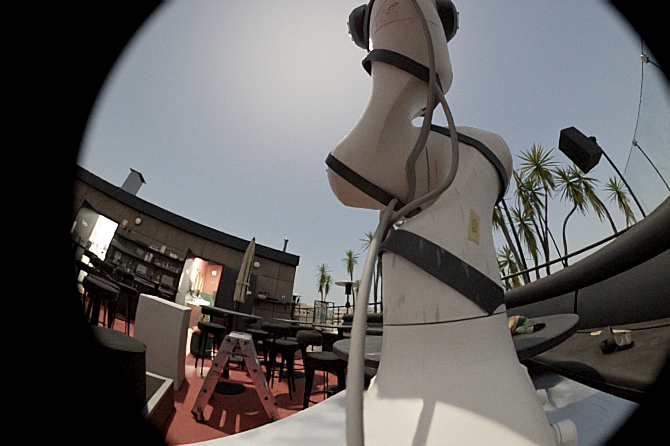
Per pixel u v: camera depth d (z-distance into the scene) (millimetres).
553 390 134
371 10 174
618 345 245
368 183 205
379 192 209
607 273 609
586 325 653
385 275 158
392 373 97
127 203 2065
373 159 198
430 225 143
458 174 170
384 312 146
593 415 50
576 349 447
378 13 158
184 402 550
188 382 862
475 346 93
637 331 252
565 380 143
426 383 79
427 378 83
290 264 5278
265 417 880
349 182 208
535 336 257
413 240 139
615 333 367
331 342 3453
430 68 150
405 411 65
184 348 1036
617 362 193
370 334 3367
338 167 209
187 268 2861
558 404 99
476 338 96
